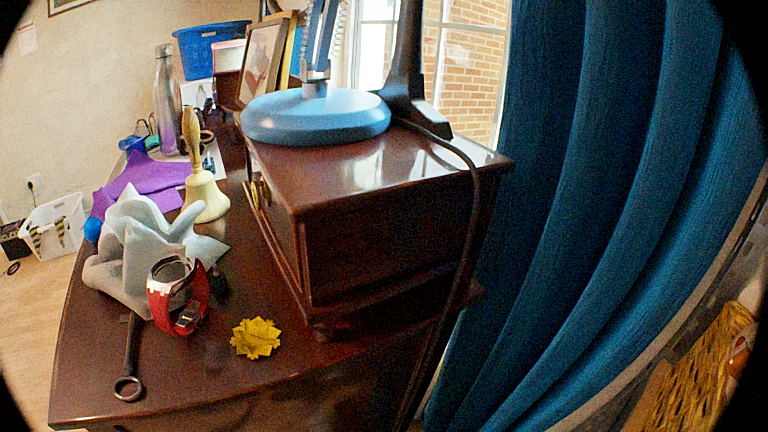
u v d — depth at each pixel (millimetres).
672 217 210
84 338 208
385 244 234
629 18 145
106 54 1205
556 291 294
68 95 1152
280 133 240
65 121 1213
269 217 303
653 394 192
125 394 177
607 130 198
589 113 194
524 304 295
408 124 293
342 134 247
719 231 111
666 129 138
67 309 229
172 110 549
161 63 493
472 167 222
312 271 210
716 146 126
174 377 209
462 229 277
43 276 1079
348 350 263
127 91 1422
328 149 242
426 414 561
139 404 175
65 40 957
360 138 258
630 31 152
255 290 313
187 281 226
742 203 96
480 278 376
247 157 355
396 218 226
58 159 1279
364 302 244
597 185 226
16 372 558
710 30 84
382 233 226
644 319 180
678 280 147
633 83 189
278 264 267
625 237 188
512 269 382
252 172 349
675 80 119
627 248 189
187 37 1073
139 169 547
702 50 95
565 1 212
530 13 228
